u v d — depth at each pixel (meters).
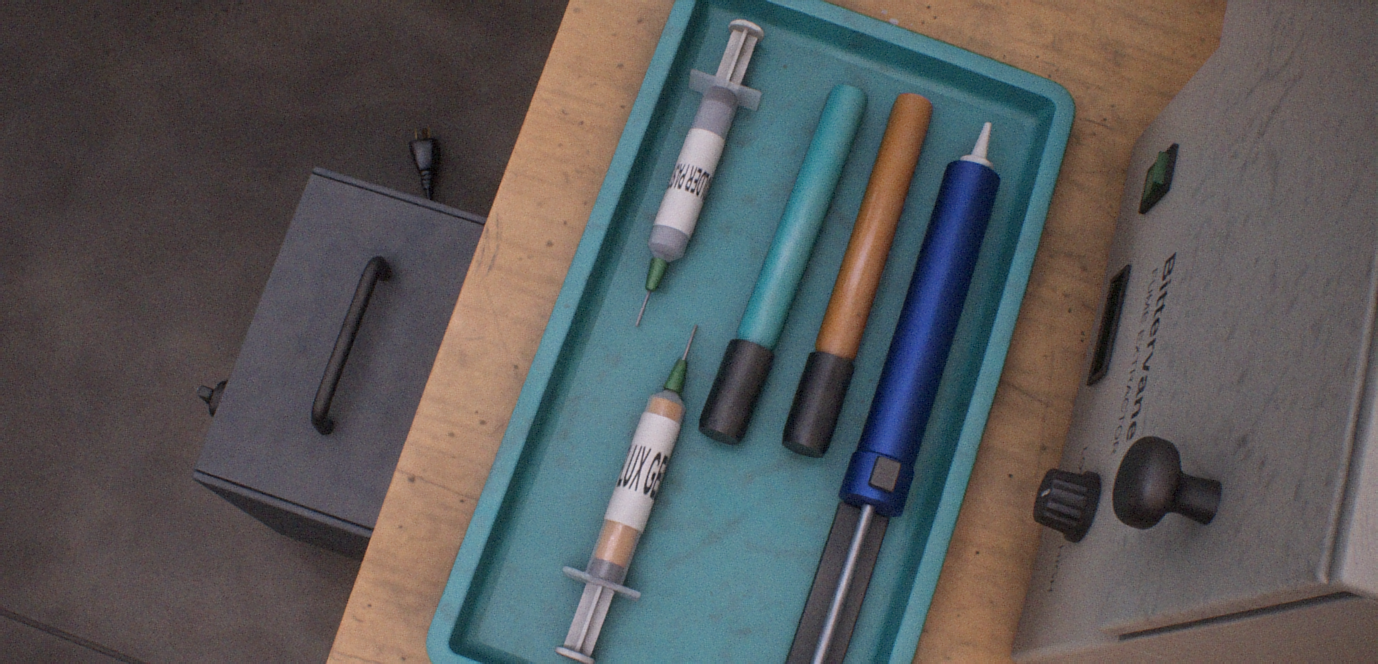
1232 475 0.288
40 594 1.299
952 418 0.466
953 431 0.461
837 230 0.484
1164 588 0.307
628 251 0.481
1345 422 0.241
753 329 0.459
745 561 0.456
